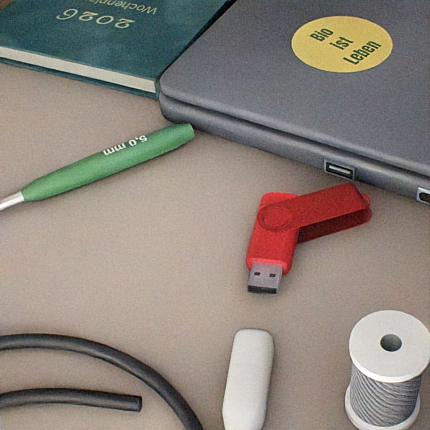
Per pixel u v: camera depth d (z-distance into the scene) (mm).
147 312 332
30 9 478
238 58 407
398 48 405
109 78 438
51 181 377
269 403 298
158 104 426
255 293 335
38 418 300
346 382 302
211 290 338
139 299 337
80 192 384
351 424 289
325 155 370
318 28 421
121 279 345
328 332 319
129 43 443
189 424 288
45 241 364
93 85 442
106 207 376
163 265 349
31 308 337
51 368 316
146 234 362
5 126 424
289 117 373
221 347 318
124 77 432
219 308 331
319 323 322
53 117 425
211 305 332
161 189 381
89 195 382
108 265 351
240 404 282
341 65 397
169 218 368
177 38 443
